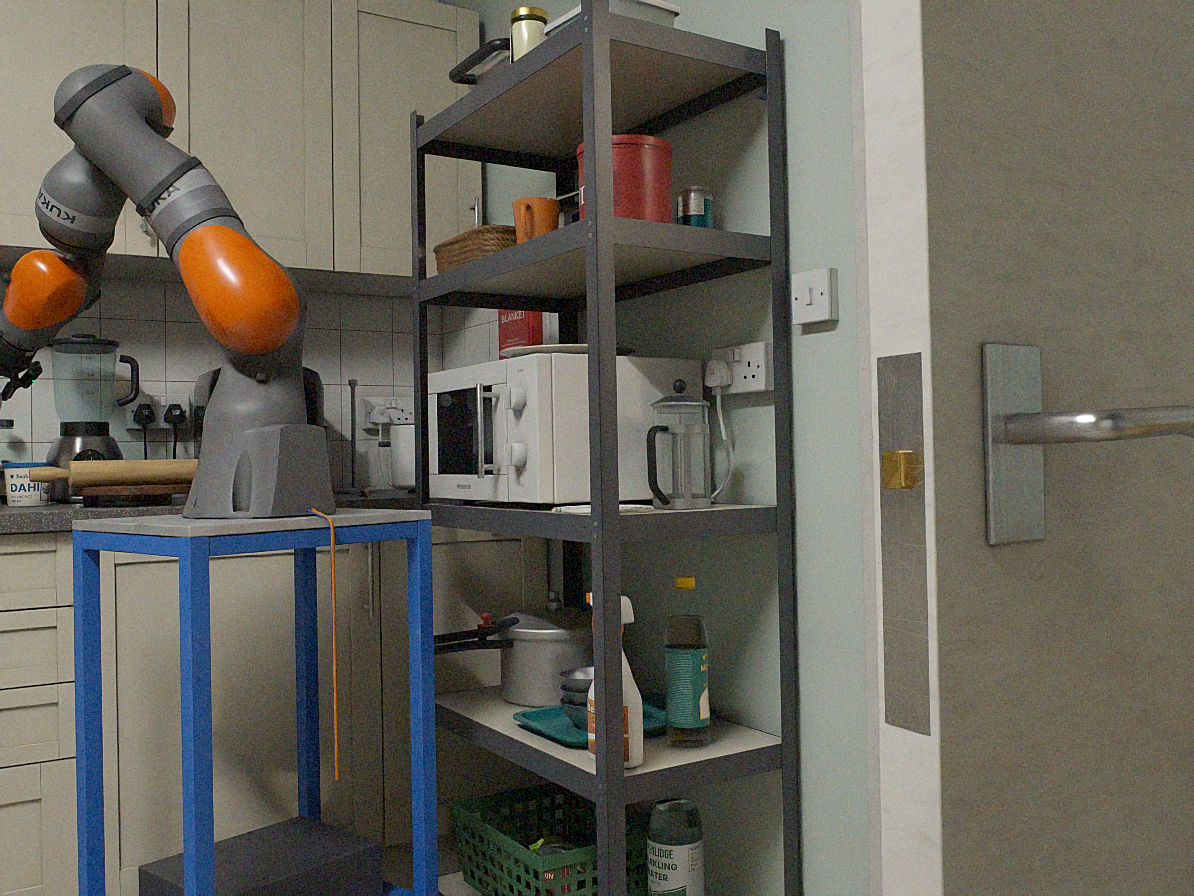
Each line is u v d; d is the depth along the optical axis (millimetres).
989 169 562
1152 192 629
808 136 1803
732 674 1981
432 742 1878
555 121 2156
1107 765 596
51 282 1921
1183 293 641
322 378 2863
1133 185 621
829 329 1765
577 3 2433
